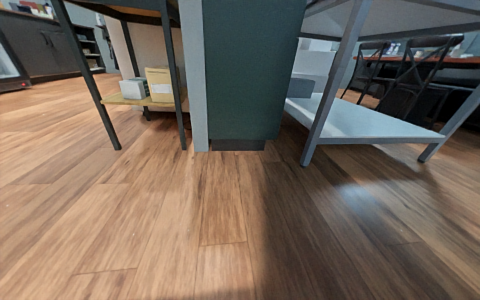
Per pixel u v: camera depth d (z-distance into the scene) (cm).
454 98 202.8
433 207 78.0
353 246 57.7
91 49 335.9
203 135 98.6
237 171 89.9
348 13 96.2
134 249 51.0
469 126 202.9
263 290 44.6
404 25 109.9
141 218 60.4
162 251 51.1
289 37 76.1
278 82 87.0
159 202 67.4
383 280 49.1
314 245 56.8
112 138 93.3
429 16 88.6
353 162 108.9
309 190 81.3
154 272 46.1
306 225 63.6
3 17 186.9
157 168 86.5
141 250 50.9
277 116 98.2
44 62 230.7
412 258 55.7
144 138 114.1
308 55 220.4
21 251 48.0
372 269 51.6
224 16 68.6
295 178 88.8
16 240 50.4
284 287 45.6
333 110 137.7
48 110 144.4
